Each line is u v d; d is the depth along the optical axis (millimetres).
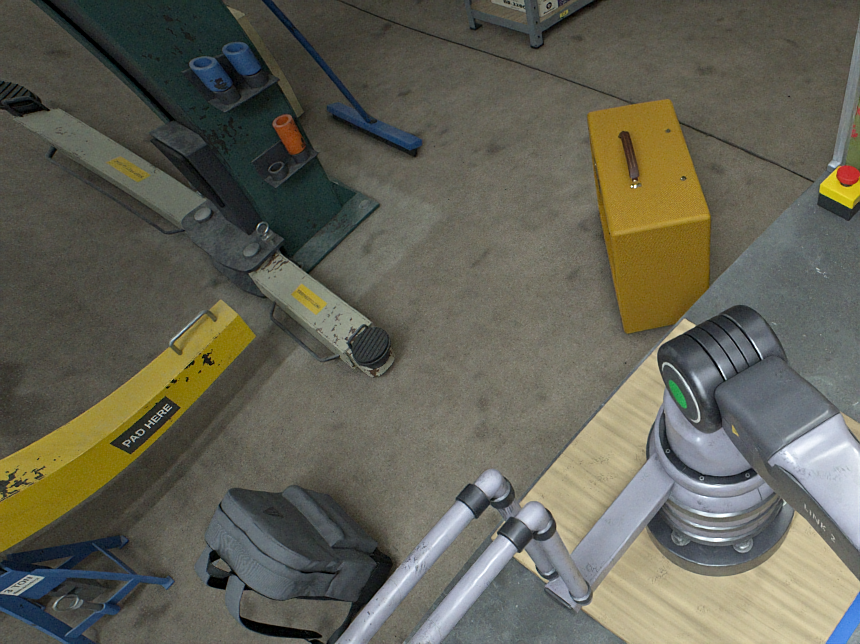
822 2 2923
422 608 1641
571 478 1001
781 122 2471
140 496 1677
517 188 2250
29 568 1372
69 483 1300
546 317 2028
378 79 2533
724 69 2605
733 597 947
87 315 1930
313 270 2063
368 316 1994
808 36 2765
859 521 563
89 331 1904
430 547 484
